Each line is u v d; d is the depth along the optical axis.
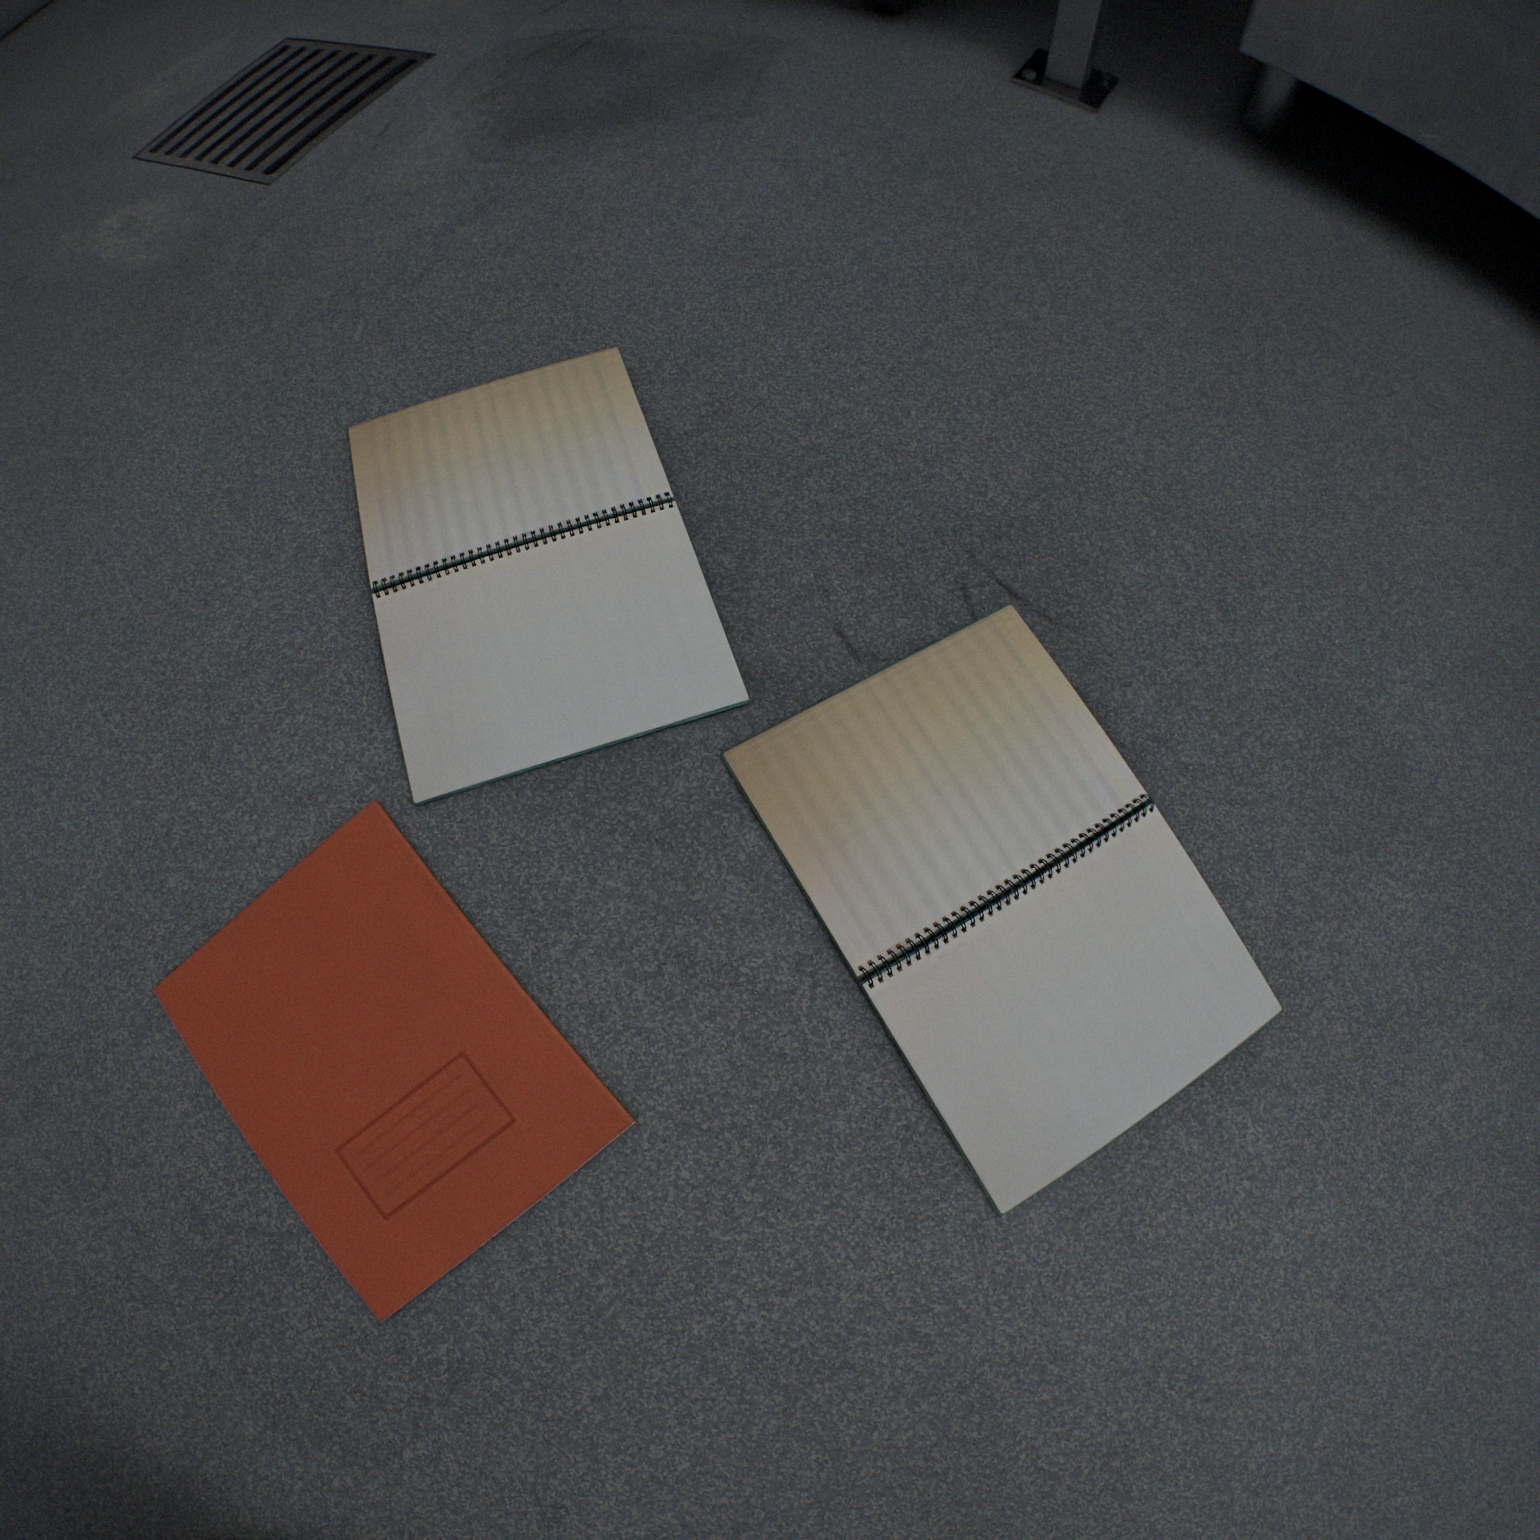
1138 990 0.523
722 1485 0.435
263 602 0.625
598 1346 0.464
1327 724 0.585
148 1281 0.467
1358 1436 0.420
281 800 0.575
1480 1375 0.424
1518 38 0.491
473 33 0.893
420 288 0.729
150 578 0.636
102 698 0.602
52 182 0.849
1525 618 0.615
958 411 0.672
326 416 0.682
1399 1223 0.469
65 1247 0.471
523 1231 0.487
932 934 0.538
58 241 0.800
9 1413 0.425
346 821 0.570
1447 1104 0.493
